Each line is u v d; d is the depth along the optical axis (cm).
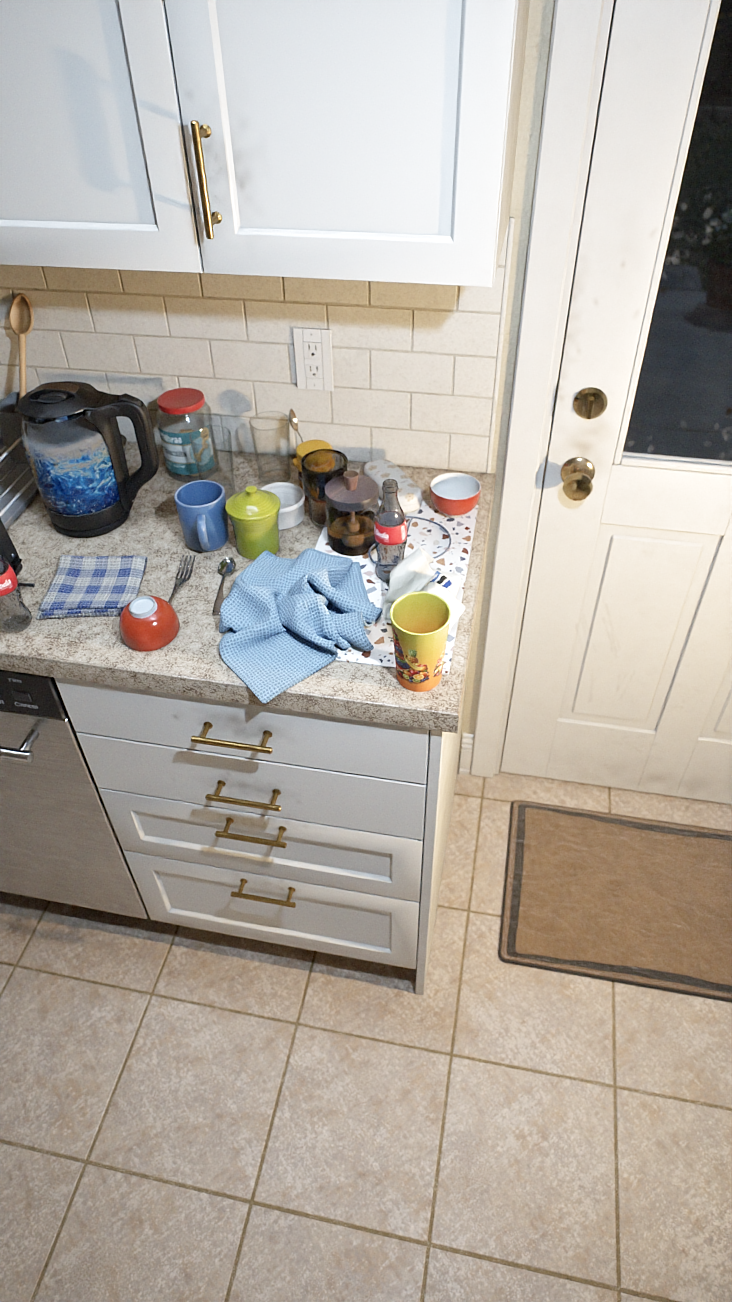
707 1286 136.6
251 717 121.2
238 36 89.4
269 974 178.2
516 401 143.7
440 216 98.0
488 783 215.3
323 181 97.9
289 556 137.5
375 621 123.9
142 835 152.4
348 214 99.9
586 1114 156.4
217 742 121.3
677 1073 161.5
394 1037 167.9
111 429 133.3
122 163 101.0
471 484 144.8
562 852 198.4
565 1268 138.8
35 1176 150.3
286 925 166.3
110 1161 152.0
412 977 177.2
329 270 104.3
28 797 150.0
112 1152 153.1
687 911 186.2
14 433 151.4
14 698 128.8
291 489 146.0
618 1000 172.5
